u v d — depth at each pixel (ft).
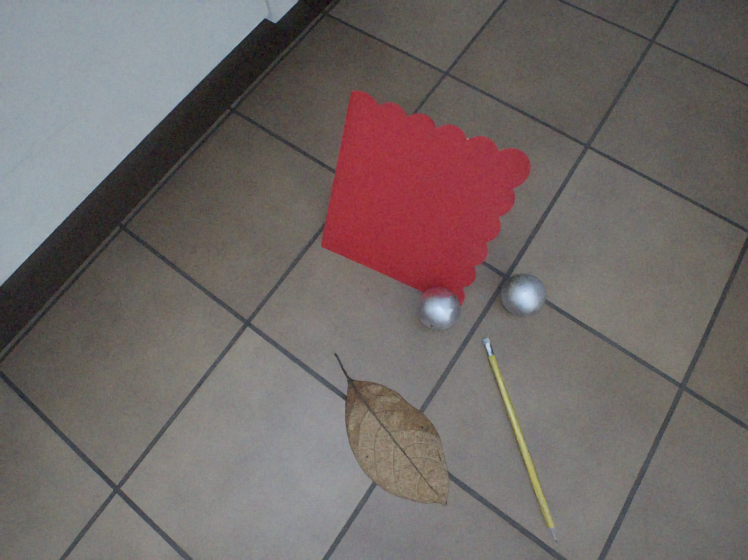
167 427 1.218
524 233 1.359
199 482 1.166
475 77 1.572
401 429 1.173
